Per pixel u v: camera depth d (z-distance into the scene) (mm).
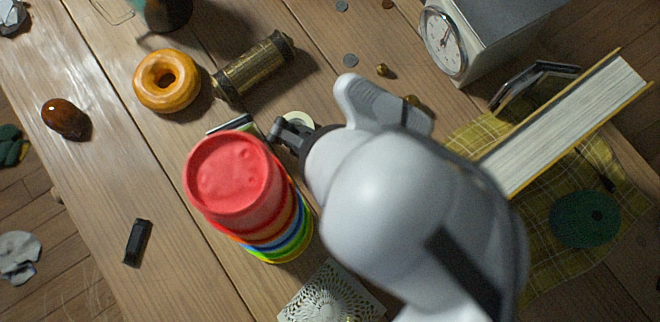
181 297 653
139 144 709
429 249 197
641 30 1563
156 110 698
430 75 732
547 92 684
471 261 204
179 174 697
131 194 690
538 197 682
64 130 692
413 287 213
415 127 388
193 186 347
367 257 206
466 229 207
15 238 1407
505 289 204
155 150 707
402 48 744
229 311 648
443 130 710
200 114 720
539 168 421
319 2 766
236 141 356
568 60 1539
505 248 209
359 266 213
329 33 752
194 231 676
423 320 230
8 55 748
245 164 351
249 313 648
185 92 693
